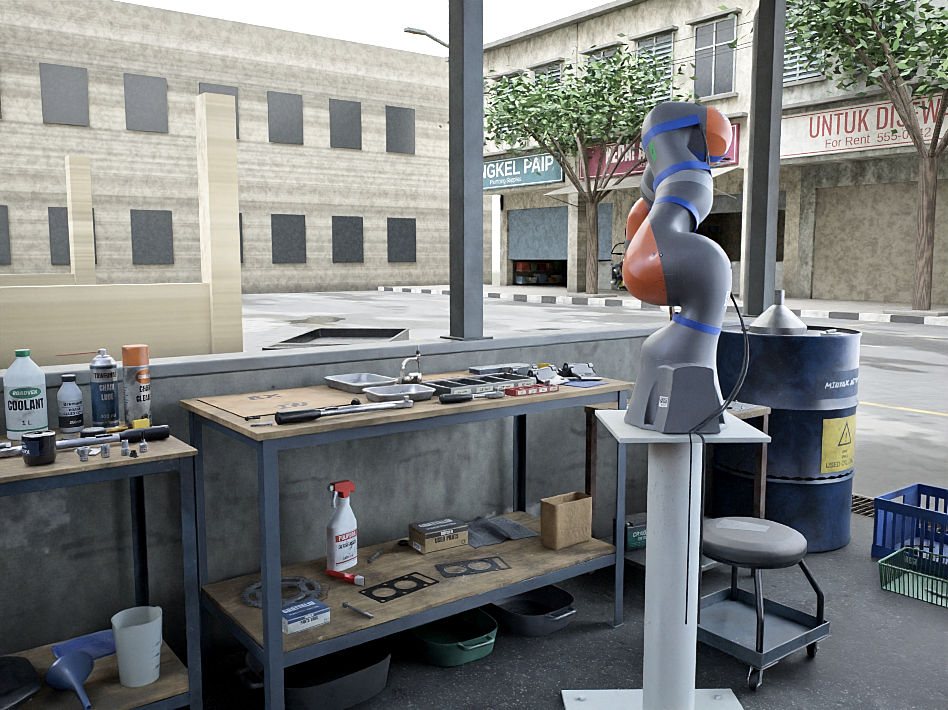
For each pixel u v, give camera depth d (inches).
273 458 75.92
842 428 132.29
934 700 88.81
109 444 76.70
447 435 115.37
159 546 92.88
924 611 111.07
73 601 87.96
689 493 70.27
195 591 75.91
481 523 114.11
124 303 353.12
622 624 106.72
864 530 143.92
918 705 87.83
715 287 72.85
